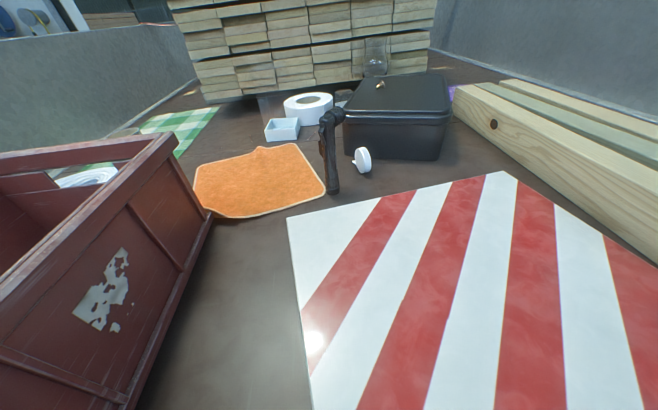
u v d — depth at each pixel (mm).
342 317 276
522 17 858
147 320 259
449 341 246
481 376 221
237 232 408
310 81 814
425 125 468
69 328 183
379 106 501
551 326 247
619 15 595
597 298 263
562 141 388
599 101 643
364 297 292
